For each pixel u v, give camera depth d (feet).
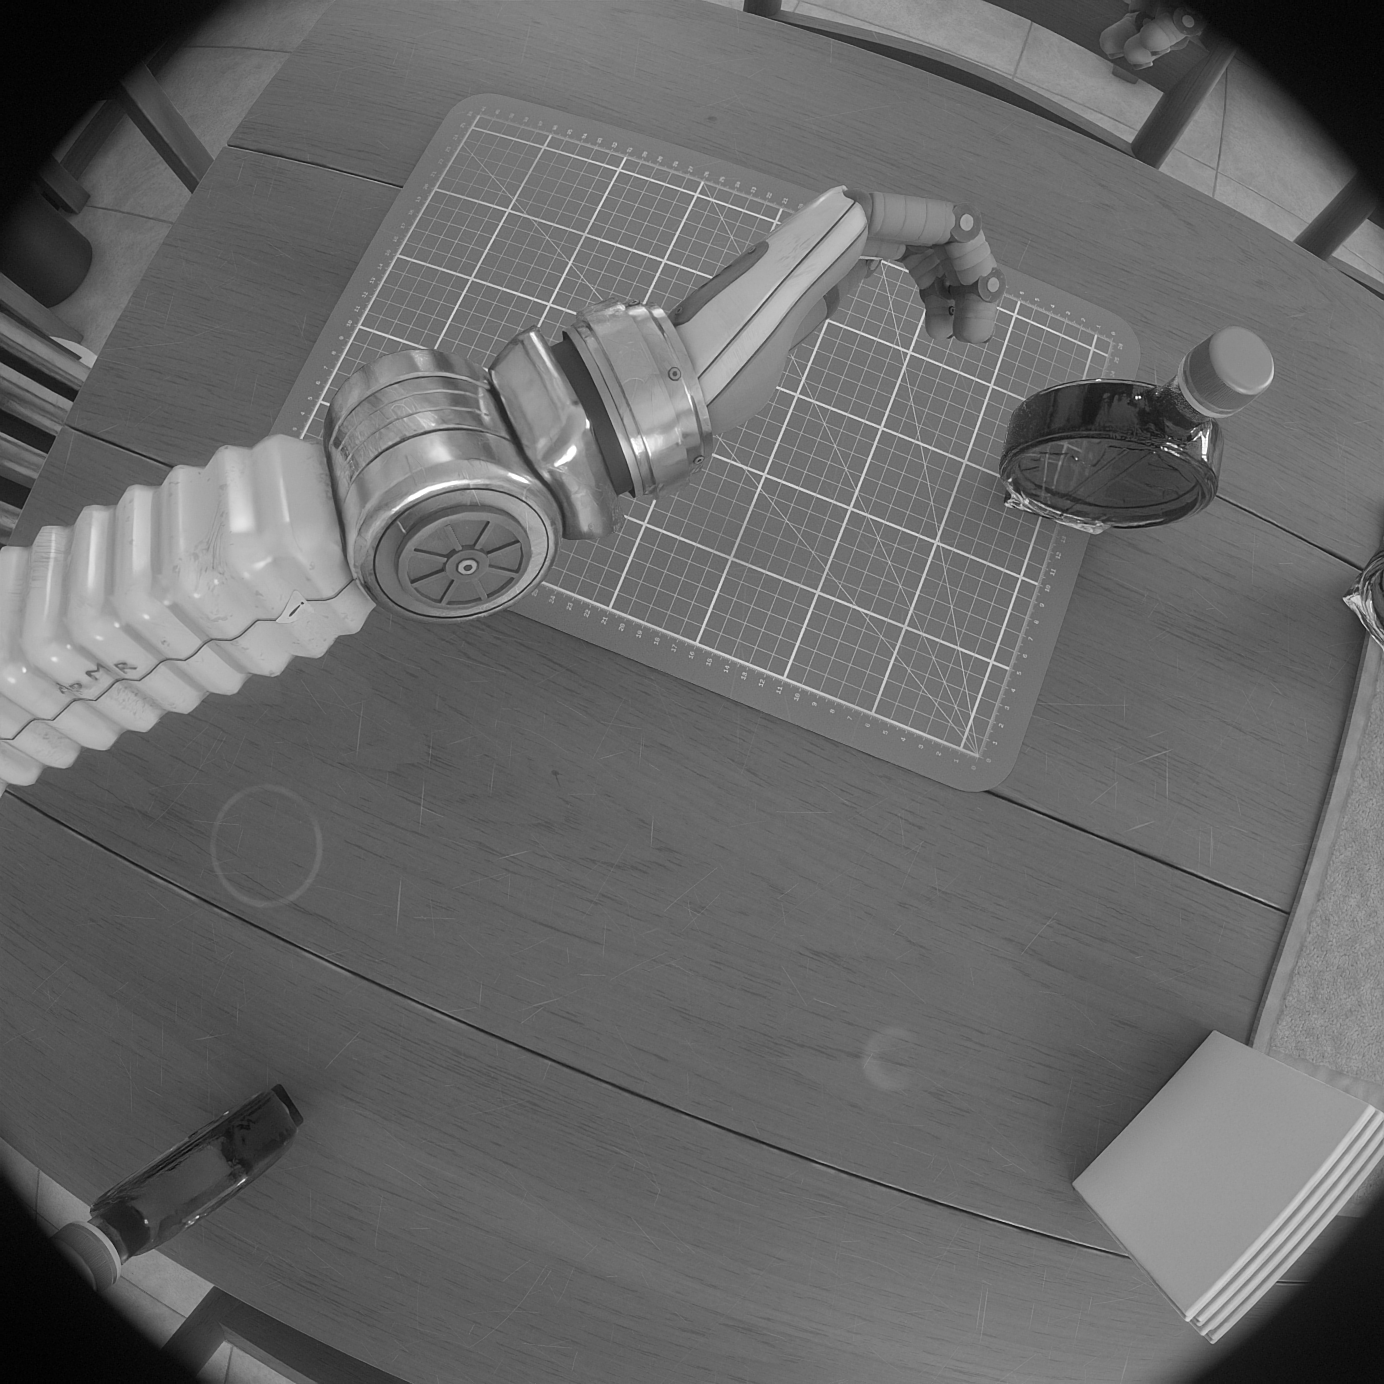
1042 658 1.267
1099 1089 1.203
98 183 4.018
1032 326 1.329
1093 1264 1.170
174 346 1.315
